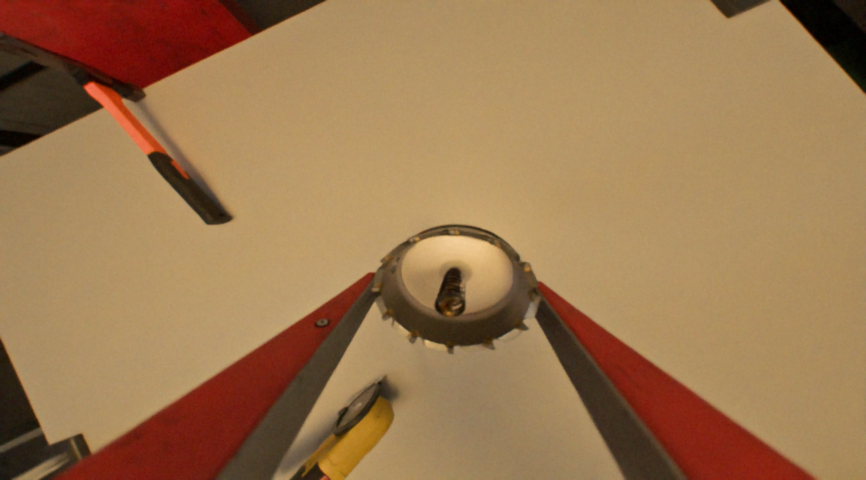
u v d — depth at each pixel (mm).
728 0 318
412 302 115
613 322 324
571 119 341
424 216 355
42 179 422
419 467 340
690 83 329
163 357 385
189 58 461
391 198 361
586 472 319
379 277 91
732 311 311
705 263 317
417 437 342
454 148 355
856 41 543
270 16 985
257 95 390
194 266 387
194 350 380
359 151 369
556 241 336
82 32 370
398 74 369
